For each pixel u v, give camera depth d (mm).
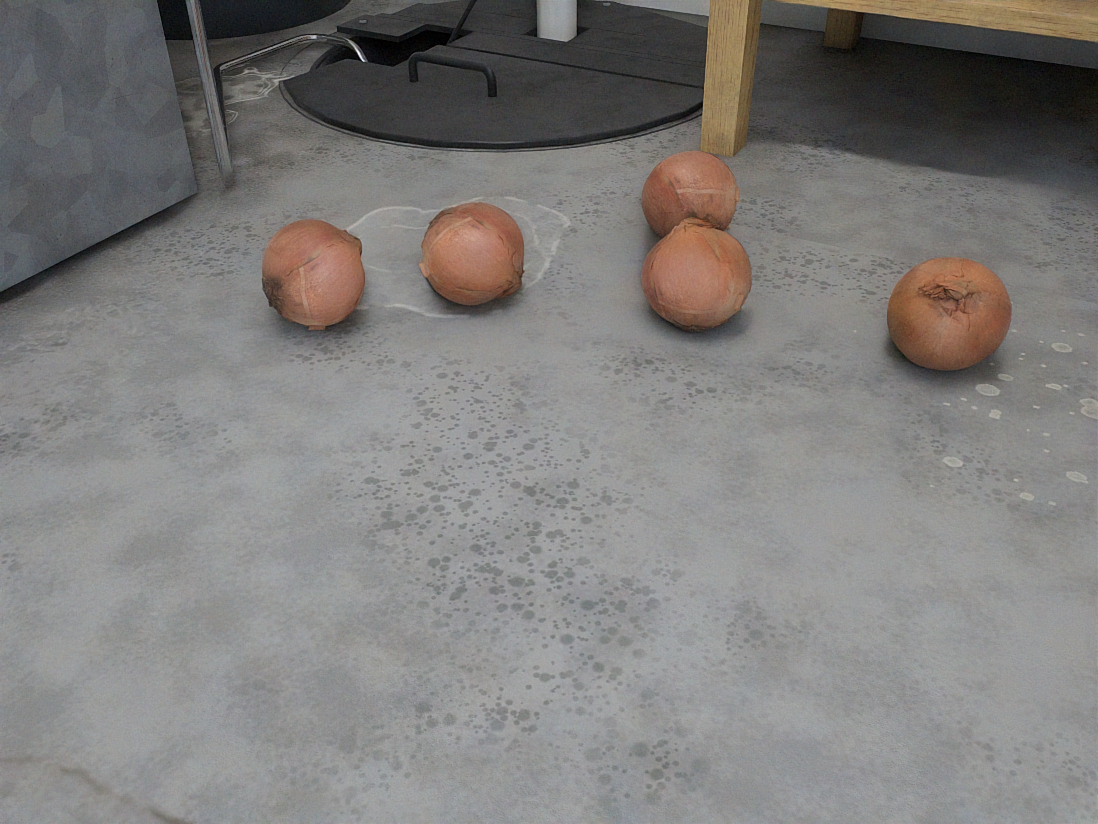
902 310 693
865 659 518
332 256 730
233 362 741
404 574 570
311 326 760
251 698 505
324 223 747
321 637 535
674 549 583
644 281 746
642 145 1045
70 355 750
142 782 468
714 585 560
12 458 657
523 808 455
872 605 547
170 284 833
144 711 499
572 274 836
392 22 1360
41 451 662
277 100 1164
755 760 473
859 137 1054
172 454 658
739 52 964
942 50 1268
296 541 592
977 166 992
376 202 948
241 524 604
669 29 1318
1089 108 1108
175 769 473
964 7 858
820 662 517
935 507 607
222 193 969
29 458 657
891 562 572
